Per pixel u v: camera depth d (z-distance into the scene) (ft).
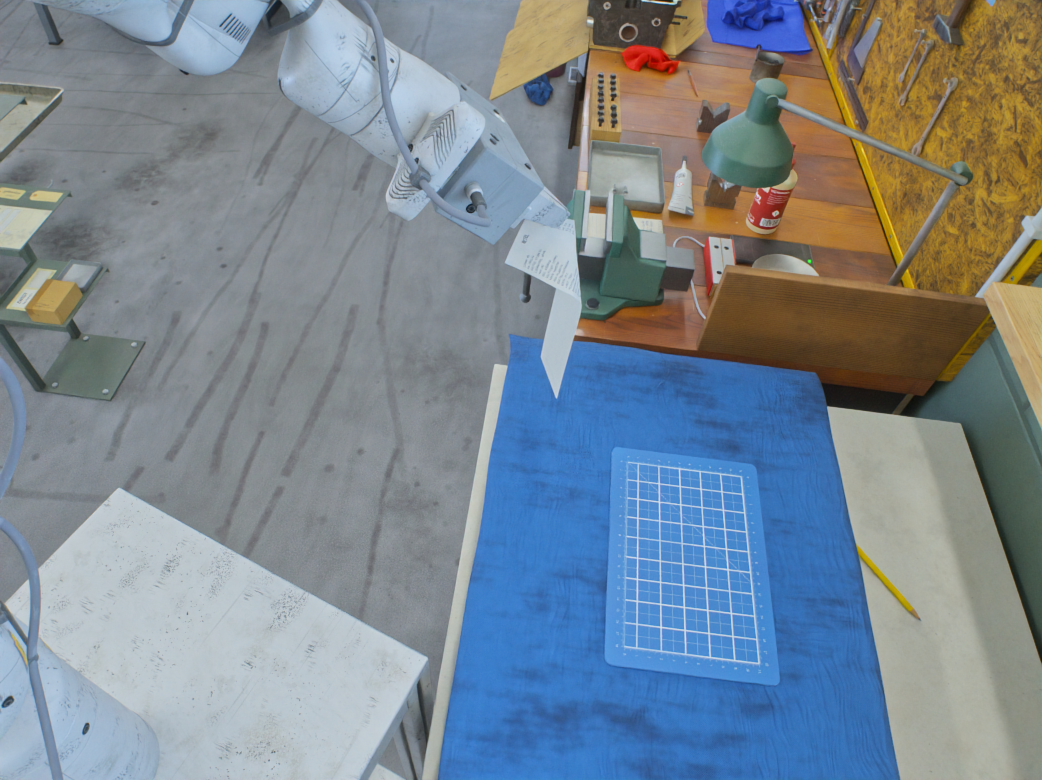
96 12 1.105
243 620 2.312
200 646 2.249
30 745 1.467
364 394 7.100
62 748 1.556
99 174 9.122
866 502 3.151
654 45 5.846
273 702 2.158
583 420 2.963
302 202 8.977
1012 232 3.248
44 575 2.361
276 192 9.078
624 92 5.464
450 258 8.464
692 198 4.630
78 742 1.607
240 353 7.341
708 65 5.836
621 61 5.781
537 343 3.218
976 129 3.632
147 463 6.447
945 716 2.577
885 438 3.387
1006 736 2.541
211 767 2.033
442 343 7.595
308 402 6.995
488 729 2.183
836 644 2.416
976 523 3.114
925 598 2.873
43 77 10.585
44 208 5.708
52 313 5.944
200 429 6.717
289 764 2.052
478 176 1.634
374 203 9.047
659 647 2.370
